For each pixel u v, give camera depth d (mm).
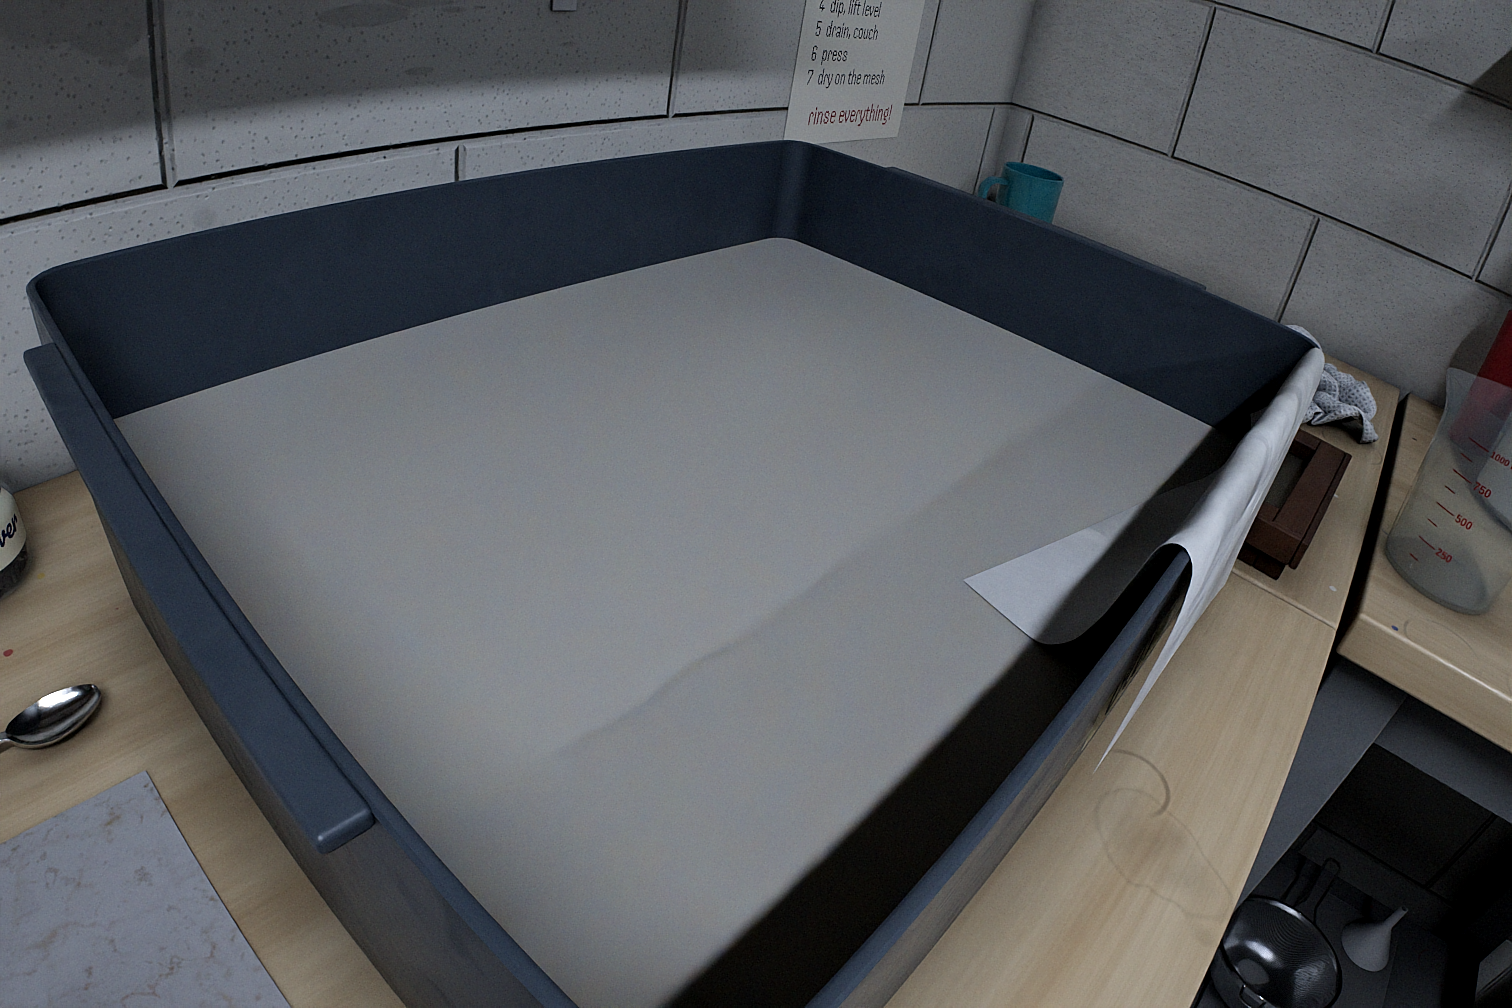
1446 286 888
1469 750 553
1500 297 849
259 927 276
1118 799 389
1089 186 1146
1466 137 818
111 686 346
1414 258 903
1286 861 1149
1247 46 945
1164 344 527
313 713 161
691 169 583
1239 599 537
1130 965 316
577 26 608
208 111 440
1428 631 537
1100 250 535
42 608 373
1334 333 998
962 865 162
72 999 233
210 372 387
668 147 738
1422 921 1124
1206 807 390
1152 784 399
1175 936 328
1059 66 1110
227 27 424
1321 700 609
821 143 896
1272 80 941
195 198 458
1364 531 642
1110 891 346
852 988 134
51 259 406
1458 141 825
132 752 322
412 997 235
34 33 346
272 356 410
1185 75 1008
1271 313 1043
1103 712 308
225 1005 248
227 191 472
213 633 173
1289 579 566
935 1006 296
